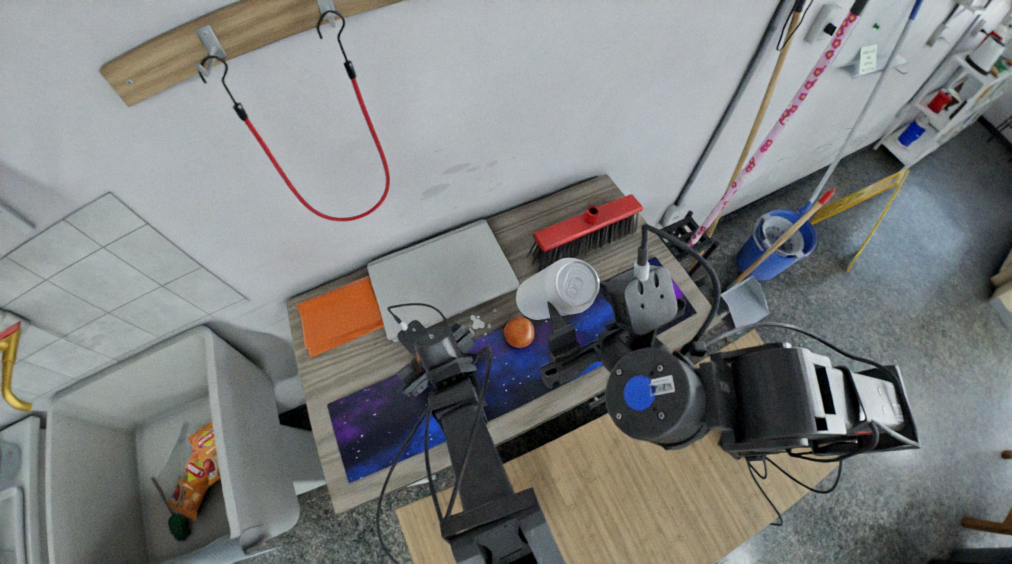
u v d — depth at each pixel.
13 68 0.253
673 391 0.219
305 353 0.771
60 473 0.602
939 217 1.943
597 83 0.726
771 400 0.218
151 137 0.419
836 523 1.182
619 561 0.586
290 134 0.531
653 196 1.287
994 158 2.304
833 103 1.318
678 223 1.205
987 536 1.010
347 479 0.646
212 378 0.703
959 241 1.841
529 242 0.895
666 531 0.606
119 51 0.319
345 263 0.851
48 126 0.323
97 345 0.642
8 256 0.394
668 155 1.093
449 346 0.542
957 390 1.381
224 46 0.372
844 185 2.073
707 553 0.580
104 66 0.312
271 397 0.947
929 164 2.208
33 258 0.425
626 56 0.694
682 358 0.275
